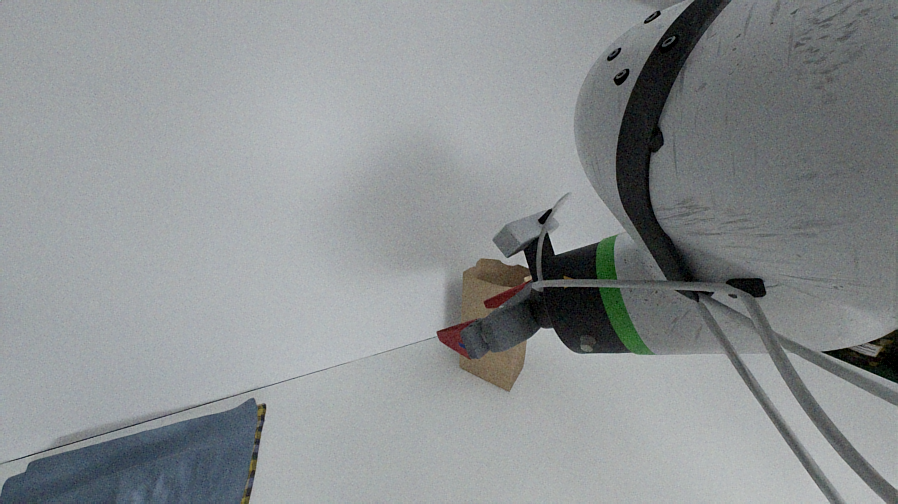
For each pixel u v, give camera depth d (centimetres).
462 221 73.0
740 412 60.0
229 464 46.0
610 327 21.8
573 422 57.1
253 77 46.5
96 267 45.5
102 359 49.7
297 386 64.4
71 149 40.4
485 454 51.0
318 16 47.6
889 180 5.5
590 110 13.0
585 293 22.8
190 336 54.5
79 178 41.6
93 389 50.5
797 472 49.0
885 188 5.6
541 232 26.6
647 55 10.7
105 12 37.9
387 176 61.0
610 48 13.1
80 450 46.7
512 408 59.9
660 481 47.3
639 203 11.7
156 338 52.2
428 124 61.3
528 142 74.1
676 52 9.4
